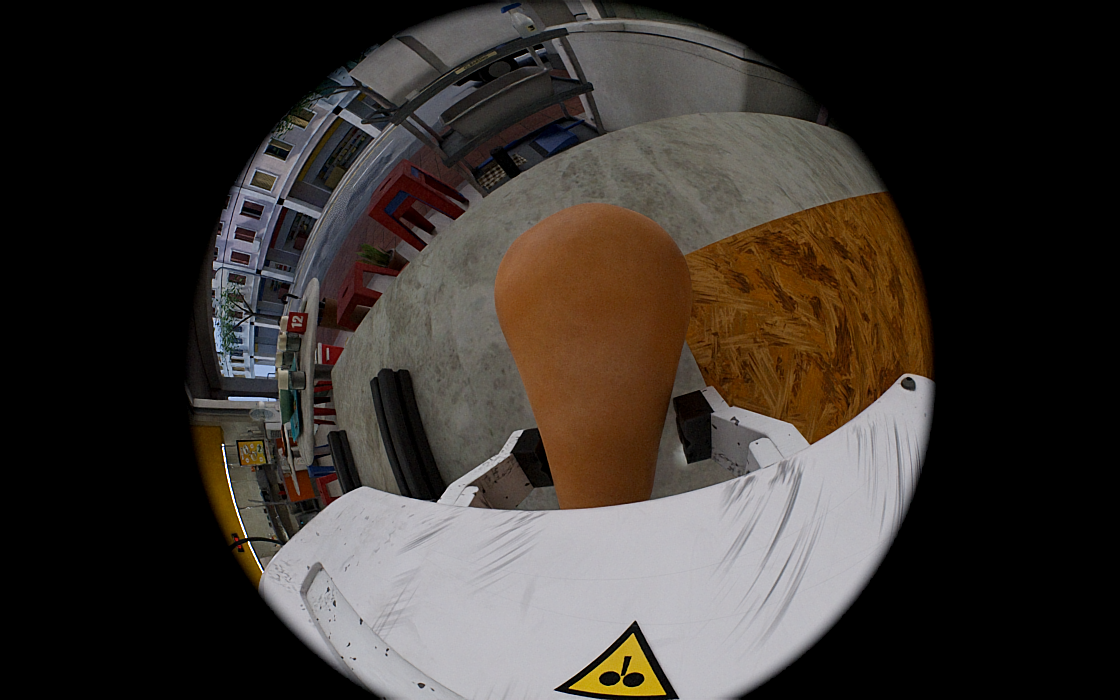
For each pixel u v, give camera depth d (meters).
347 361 0.248
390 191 0.670
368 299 0.934
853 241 0.055
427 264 0.188
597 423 0.056
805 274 0.084
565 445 0.061
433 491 0.156
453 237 0.179
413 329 0.187
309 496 1.875
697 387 0.112
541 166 0.153
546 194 0.149
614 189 0.131
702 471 0.107
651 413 0.059
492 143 1.227
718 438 0.055
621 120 0.683
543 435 0.068
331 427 1.900
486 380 0.155
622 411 0.056
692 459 0.062
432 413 0.173
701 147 0.107
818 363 0.082
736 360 0.104
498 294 0.066
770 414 0.095
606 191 0.133
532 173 0.156
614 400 0.055
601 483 0.059
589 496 0.060
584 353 0.053
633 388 0.055
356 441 0.232
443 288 0.177
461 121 0.502
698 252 0.112
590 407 0.056
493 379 0.153
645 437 0.059
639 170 0.125
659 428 0.063
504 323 0.066
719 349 0.108
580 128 0.832
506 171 0.887
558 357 0.056
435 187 0.992
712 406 0.058
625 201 0.129
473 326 0.162
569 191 0.143
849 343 0.069
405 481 0.149
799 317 0.088
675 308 0.055
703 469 0.107
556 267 0.050
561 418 0.060
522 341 0.061
